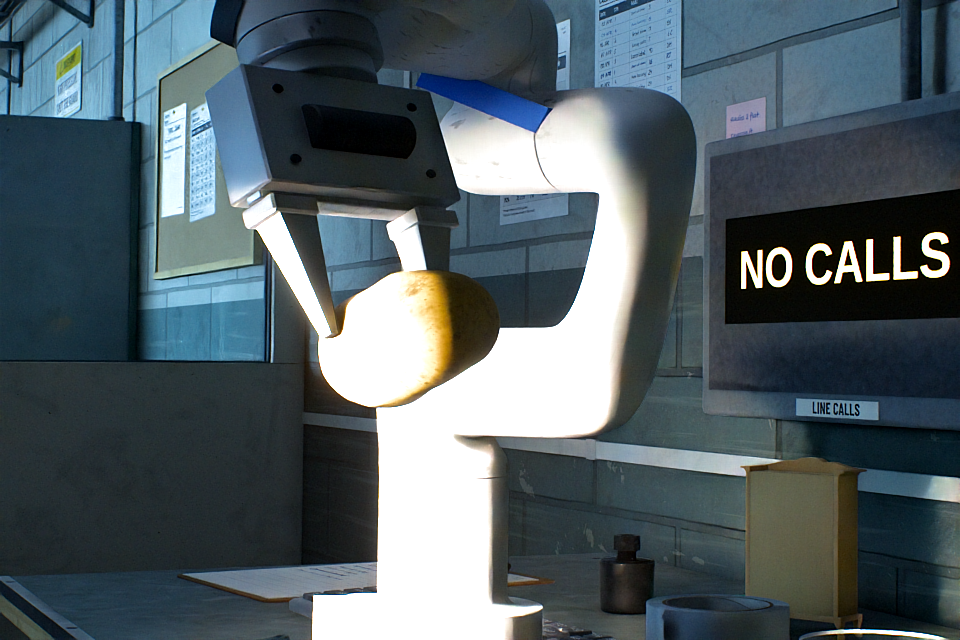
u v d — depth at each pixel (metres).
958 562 1.528
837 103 1.708
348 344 0.881
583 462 2.184
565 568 1.943
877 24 1.652
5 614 1.777
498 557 1.096
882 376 1.463
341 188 0.915
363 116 0.929
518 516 2.354
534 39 1.143
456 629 1.054
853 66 1.685
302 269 0.887
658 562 2.007
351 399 0.897
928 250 1.411
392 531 1.091
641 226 1.065
